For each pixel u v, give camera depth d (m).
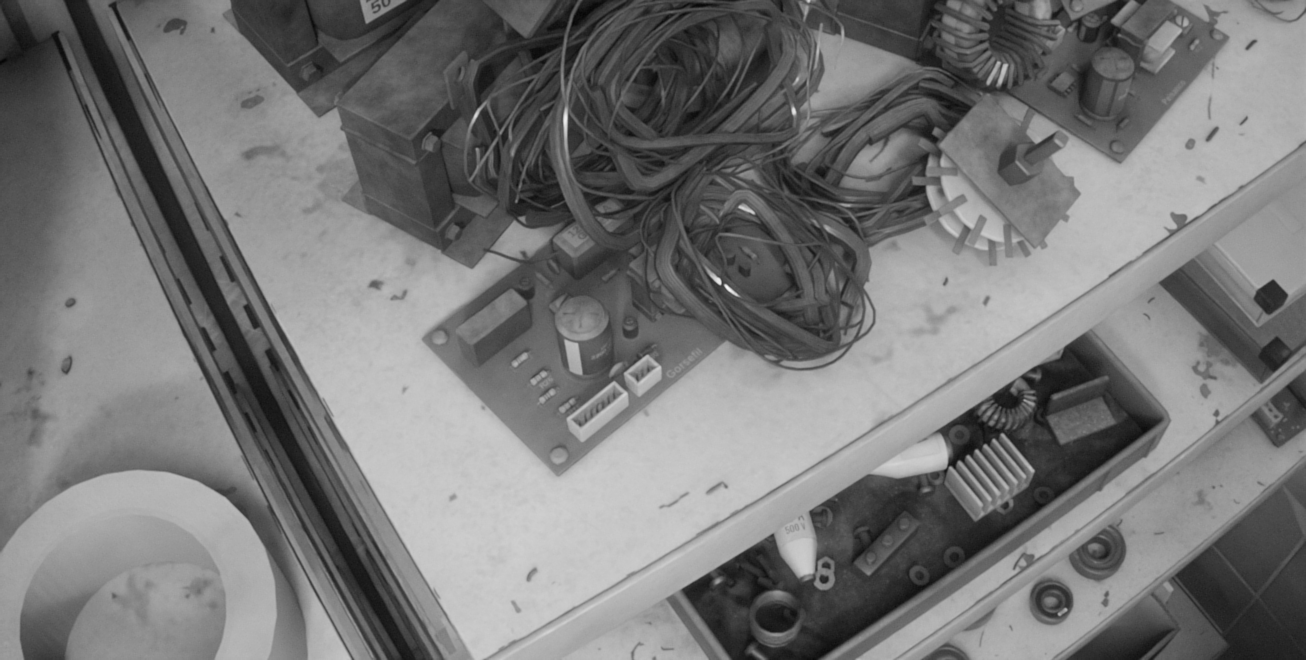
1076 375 0.816
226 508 0.412
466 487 0.454
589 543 0.440
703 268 0.457
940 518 0.766
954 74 0.529
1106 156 0.525
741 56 0.499
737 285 0.492
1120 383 0.796
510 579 0.433
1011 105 0.542
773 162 0.517
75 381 0.485
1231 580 1.562
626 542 0.439
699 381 0.474
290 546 0.444
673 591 0.455
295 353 0.493
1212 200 0.509
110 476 0.420
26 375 0.487
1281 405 1.120
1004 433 0.796
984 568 0.748
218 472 0.460
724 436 0.461
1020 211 0.467
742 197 0.470
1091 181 0.517
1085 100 0.529
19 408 0.478
